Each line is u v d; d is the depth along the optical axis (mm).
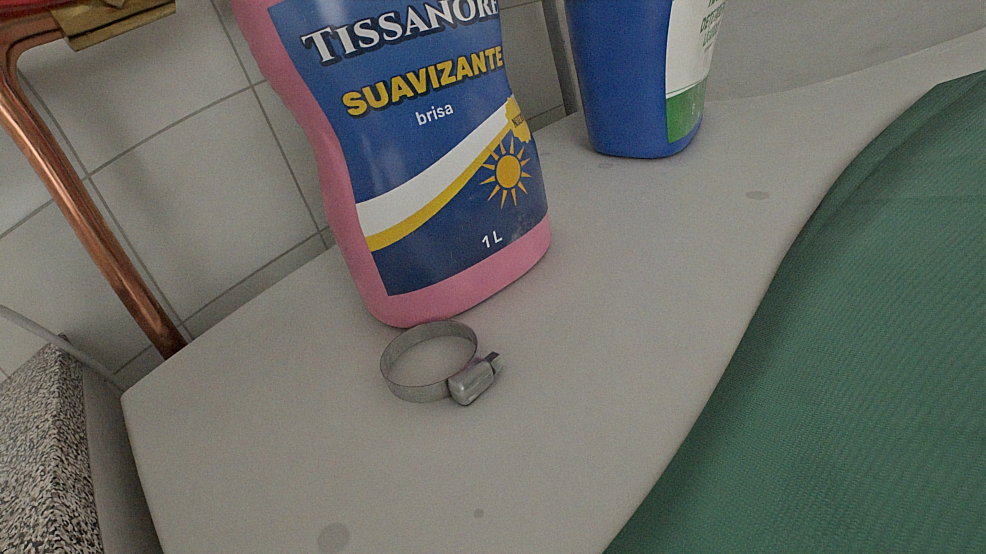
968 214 143
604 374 157
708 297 163
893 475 89
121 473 243
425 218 176
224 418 214
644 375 149
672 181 245
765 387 119
